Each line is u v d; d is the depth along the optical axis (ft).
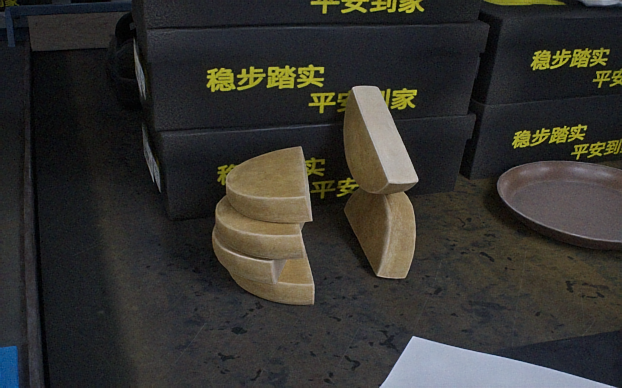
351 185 2.537
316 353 1.807
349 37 2.191
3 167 2.718
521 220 2.435
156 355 1.766
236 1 2.052
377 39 2.220
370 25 2.192
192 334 1.852
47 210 2.423
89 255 2.176
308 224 2.427
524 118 2.708
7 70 3.853
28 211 2.339
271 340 1.847
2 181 2.607
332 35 2.172
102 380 1.668
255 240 1.865
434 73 2.362
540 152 2.867
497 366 1.768
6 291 1.976
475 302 2.047
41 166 2.743
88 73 3.855
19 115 3.233
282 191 1.894
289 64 2.203
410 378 1.731
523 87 2.627
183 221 2.403
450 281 2.144
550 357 1.809
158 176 2.377
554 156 2.912
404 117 2.442
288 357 1.787
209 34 2.066
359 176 2.228
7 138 2.981
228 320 1.916
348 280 2.124
